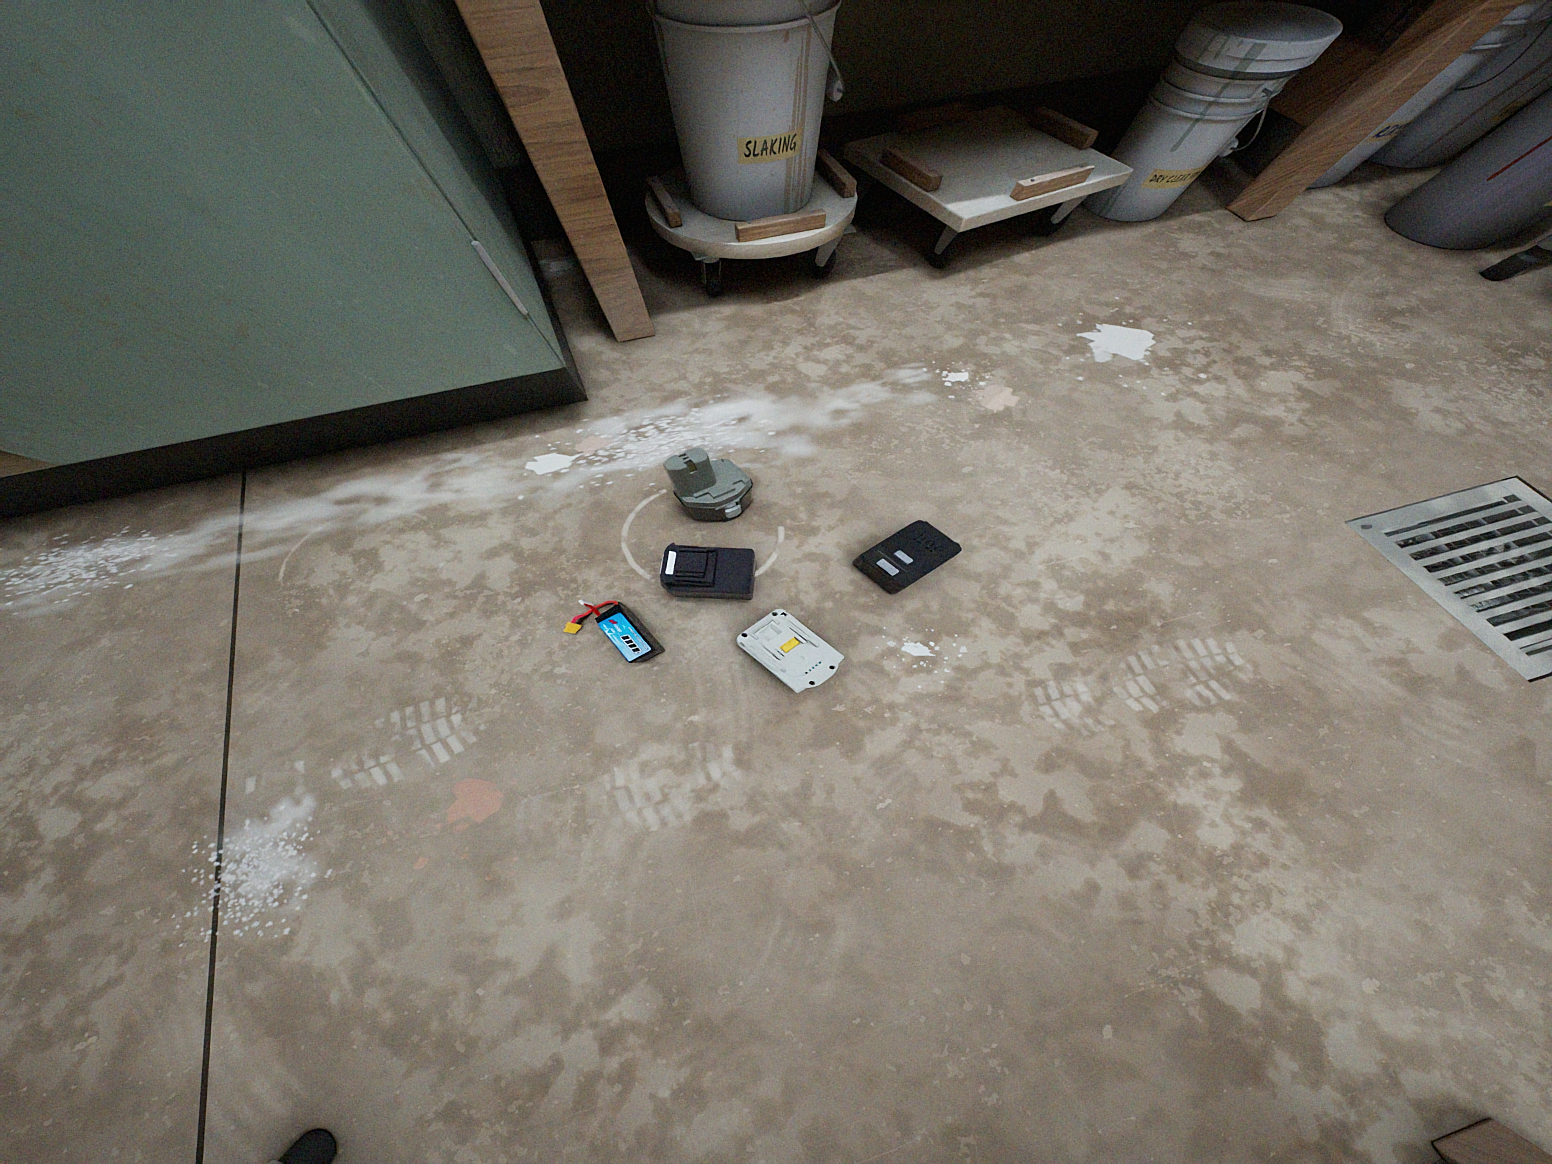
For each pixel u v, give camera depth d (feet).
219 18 0.590
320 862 1.101
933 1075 0.923
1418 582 1.355
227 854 1.112
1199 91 1.661
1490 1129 0.865
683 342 1.847
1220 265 1.987
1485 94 1.986
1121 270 1.986
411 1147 0.894
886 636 1.312
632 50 1.609
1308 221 2.110
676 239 1.696
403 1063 0.946
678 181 1.812
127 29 0.580
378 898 1.068
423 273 0.975
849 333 1.850
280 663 1.313
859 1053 0.939
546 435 1.654
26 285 0.816
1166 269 1.983
